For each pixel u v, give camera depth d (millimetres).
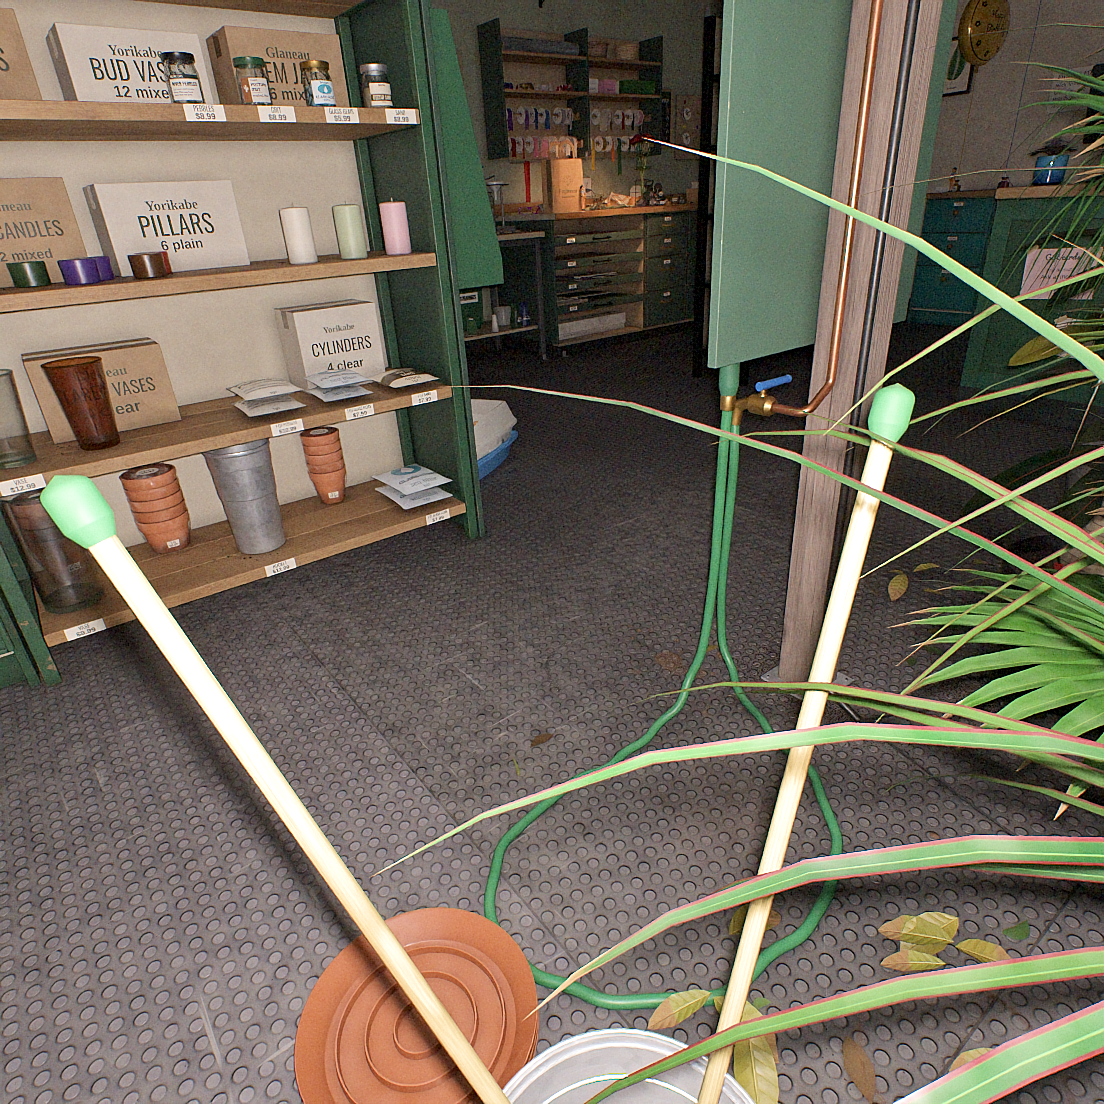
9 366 1778
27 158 1672
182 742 1477
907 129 1054
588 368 4537
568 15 4811
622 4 5027
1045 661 574
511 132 4825
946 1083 259
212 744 1466
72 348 1800
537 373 4485
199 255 1788
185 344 1998
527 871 1147
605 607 1874
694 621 1790
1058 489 2412
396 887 1133
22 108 1329
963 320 5110
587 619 1825
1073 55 4566
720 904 324
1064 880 1081
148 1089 887
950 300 5073
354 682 1634
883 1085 848
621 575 2028
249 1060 911
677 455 2934
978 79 5008
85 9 1648
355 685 1623
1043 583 436
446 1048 457
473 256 1988
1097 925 1014
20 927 1104
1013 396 3101
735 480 1368
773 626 1750
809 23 986
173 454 1681
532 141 4754
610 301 4956
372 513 2203
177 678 1686
